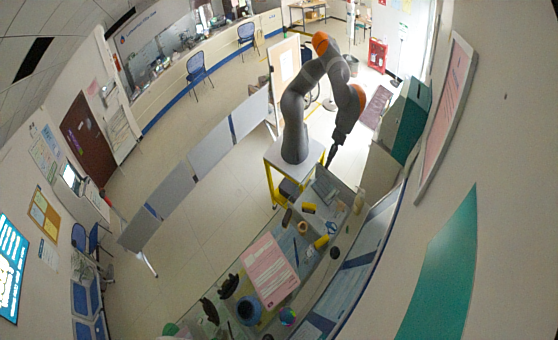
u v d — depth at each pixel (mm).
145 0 3022
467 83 102
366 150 2247
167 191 1516
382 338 152
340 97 713
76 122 1748
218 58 4226
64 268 765
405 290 172
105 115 2396
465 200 87
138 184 2666
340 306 509
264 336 688
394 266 290
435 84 417
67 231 1120
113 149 2862
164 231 2079
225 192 2260
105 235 2157
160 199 1478
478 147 74
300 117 1157
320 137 2489
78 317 665
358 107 703
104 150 2715
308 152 1452
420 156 463
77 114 1720
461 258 66
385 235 523
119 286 1631
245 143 2653
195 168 1703
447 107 213
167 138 3171
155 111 3514
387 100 2762
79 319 667
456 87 159
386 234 524
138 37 4545
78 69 1335
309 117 2739
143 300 1556
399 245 330
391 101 998
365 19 3661
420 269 155
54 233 739
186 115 3443
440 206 164
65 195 1183
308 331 567
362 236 784
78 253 1201
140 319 1407
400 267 248
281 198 1835
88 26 987
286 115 1156
